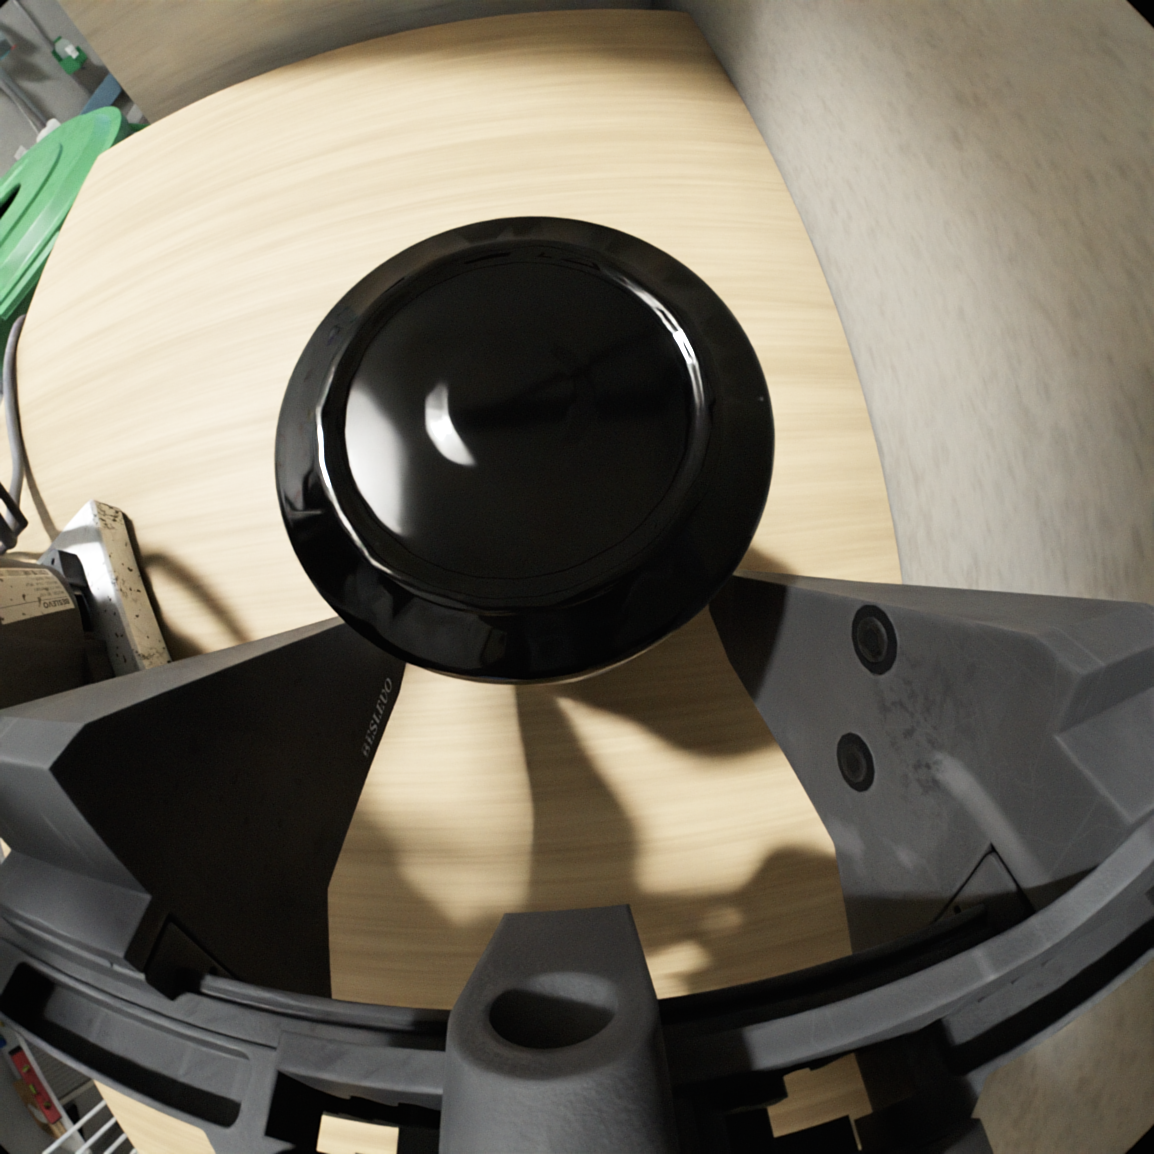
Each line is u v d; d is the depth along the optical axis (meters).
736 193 0.164
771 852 0.137
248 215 0.168
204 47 0.168
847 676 0.061
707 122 0.170
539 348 0.055
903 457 0.138
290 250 0.164
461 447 0.054
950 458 0.115
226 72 0.196
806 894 0.134
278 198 0.169
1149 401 0.051
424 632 0.053
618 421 0.055
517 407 0.055
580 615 0.052
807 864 0.136
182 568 0.150
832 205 0.140
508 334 0.056
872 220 0.122
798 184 0.157
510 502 0.054
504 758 0.142
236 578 0.149
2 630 0.087
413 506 0.054
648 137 0.168
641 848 0.138
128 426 0.157
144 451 0.156
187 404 0.157
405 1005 0.131
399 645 0.053
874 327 0.138
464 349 0.056
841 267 0.147
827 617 0.064
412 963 0.134
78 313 0.167
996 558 0.102
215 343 0.160
